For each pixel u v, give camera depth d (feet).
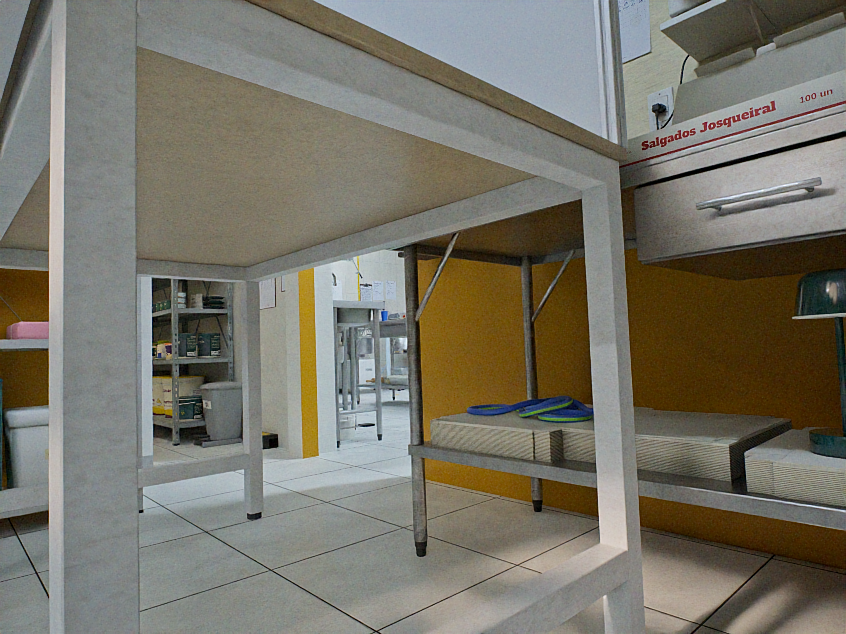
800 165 2.636
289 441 9.933
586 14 3.276
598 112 3.210
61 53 1.255
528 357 6.061
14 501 4.628
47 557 5.078
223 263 5.911
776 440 3.383
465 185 3.432
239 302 12.382
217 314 13.167
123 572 1.254
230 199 3.541
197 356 13.056
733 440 3.294
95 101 1.281
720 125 3.004
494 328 6.807
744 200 2.703
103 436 1.246
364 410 11.059
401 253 7.353
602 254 2.972
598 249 2.990
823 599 3.705
